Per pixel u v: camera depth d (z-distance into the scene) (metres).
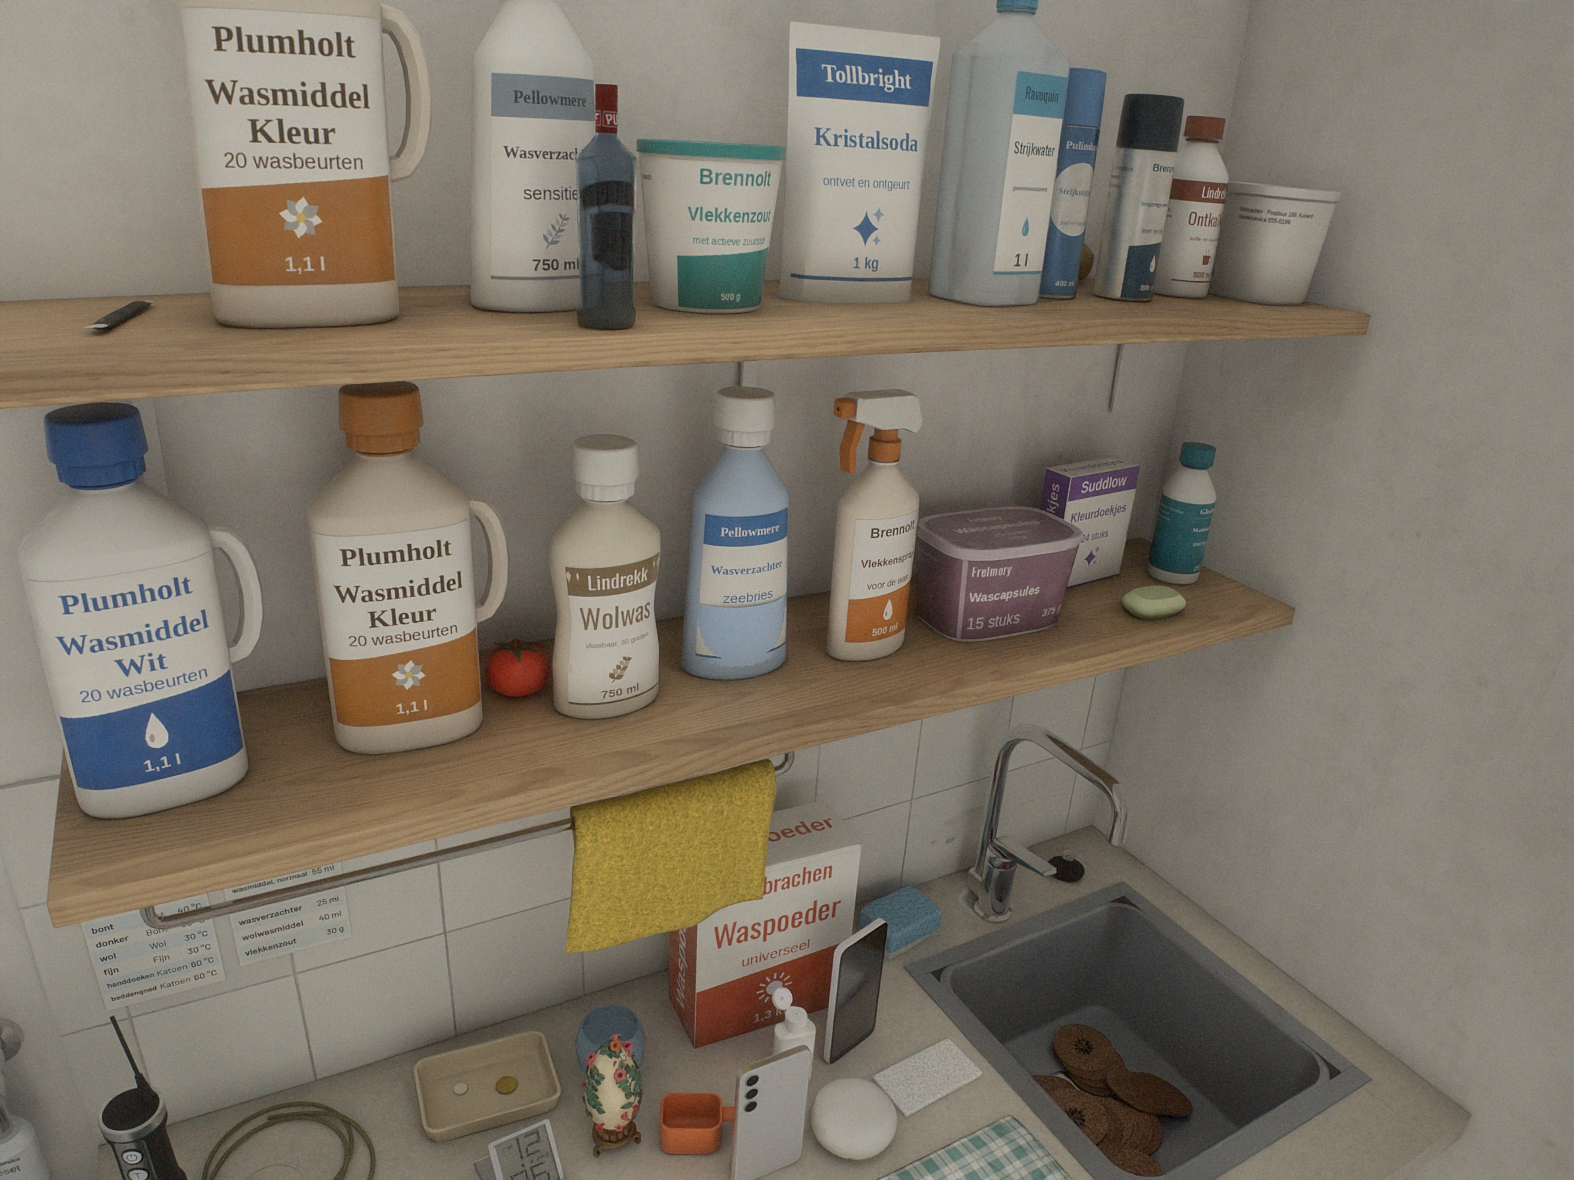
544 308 0.769
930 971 1.305
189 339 0.627
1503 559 1.030
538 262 0.754
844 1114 1.050
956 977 1.321
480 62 0.703
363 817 0.762
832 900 1.175
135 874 0.686
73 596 0.668
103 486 0.670
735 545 0.934
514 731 0.883
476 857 1.092
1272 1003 1.279
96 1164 1.013
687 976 1.161
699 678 0.987
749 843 0.981
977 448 1.226
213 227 0.638
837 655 1.033
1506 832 1.064
